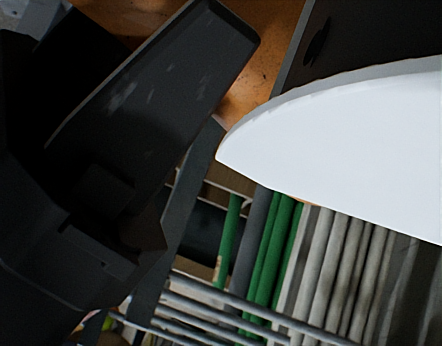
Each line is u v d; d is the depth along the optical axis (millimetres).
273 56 299
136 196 301
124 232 294
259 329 1552
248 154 178
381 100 139
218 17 284
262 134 166
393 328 1818
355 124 150
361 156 161
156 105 290
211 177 2100
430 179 161
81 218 284
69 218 278
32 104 318
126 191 291
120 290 301
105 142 291
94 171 286
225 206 2255
